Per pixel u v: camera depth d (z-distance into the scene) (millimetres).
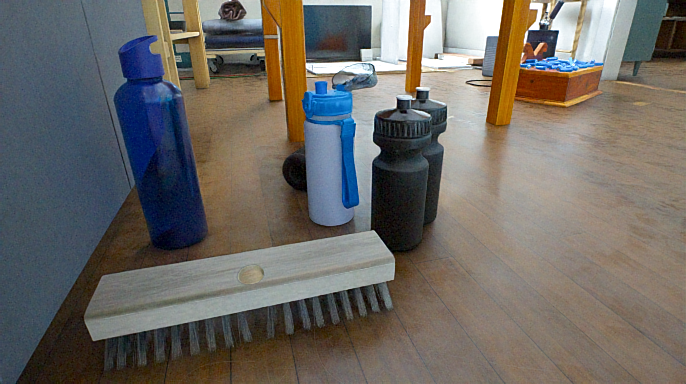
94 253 491
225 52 2367
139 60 407
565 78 1359
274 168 786
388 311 390
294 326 371
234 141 974
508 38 1016
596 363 324
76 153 355
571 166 788
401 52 3392
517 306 394
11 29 268
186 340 353
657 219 568
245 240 521
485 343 348
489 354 336
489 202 629
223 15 2344
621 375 311
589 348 340
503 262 468
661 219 568
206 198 650
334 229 548
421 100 488
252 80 2103
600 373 314
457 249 497
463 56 2943
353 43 3151
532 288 421
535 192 665
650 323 366
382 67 2496
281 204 626
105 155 429
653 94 1670
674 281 427
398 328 367
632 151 885
